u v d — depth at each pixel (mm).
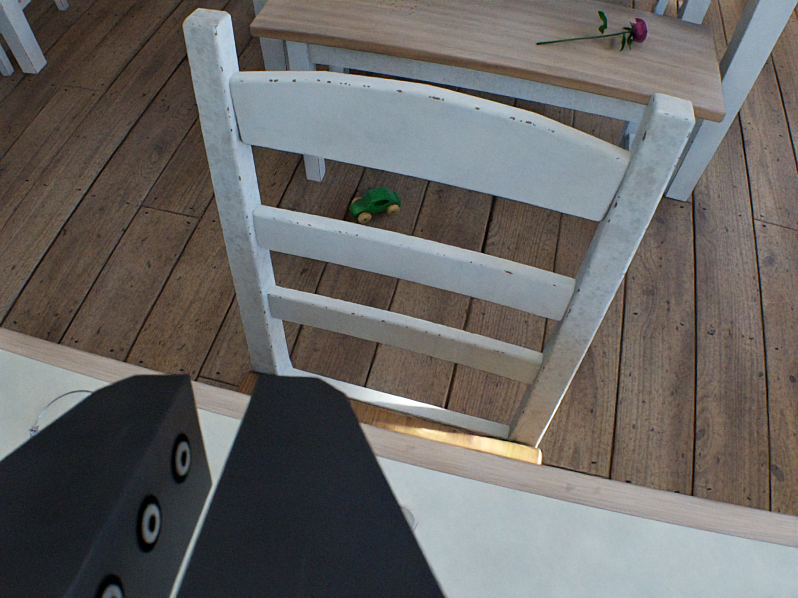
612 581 358
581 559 366
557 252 1432
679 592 354
